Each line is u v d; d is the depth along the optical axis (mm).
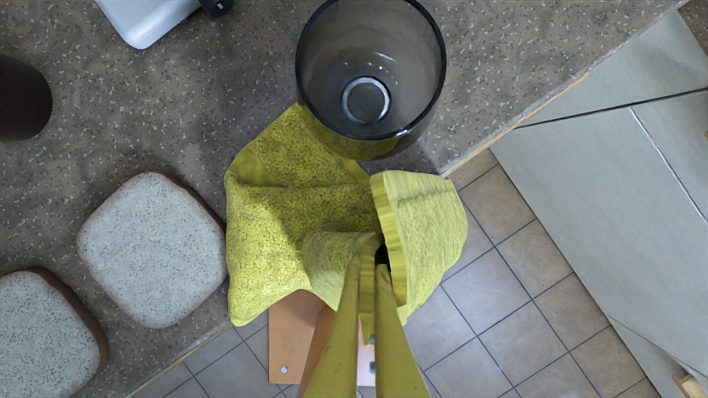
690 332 712
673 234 568
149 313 308
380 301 97
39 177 314
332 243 159
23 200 316
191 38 302
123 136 310
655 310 784
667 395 1056
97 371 314
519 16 294
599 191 680
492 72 298
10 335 313
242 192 275
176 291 306
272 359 1227
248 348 1239
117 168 312
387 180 113
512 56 297
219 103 306
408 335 1222
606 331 1203
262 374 1245
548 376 1220
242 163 292
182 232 302
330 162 299
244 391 1251
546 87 298
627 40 294
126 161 311
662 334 829
